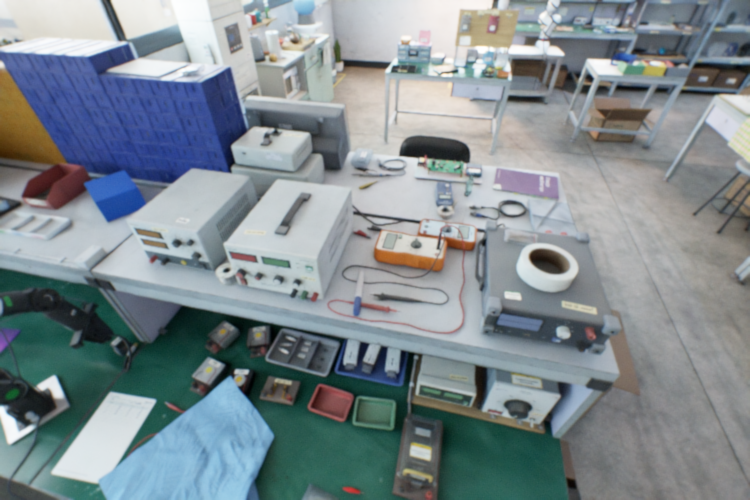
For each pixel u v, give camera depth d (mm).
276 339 1138
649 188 3253
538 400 864
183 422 964
